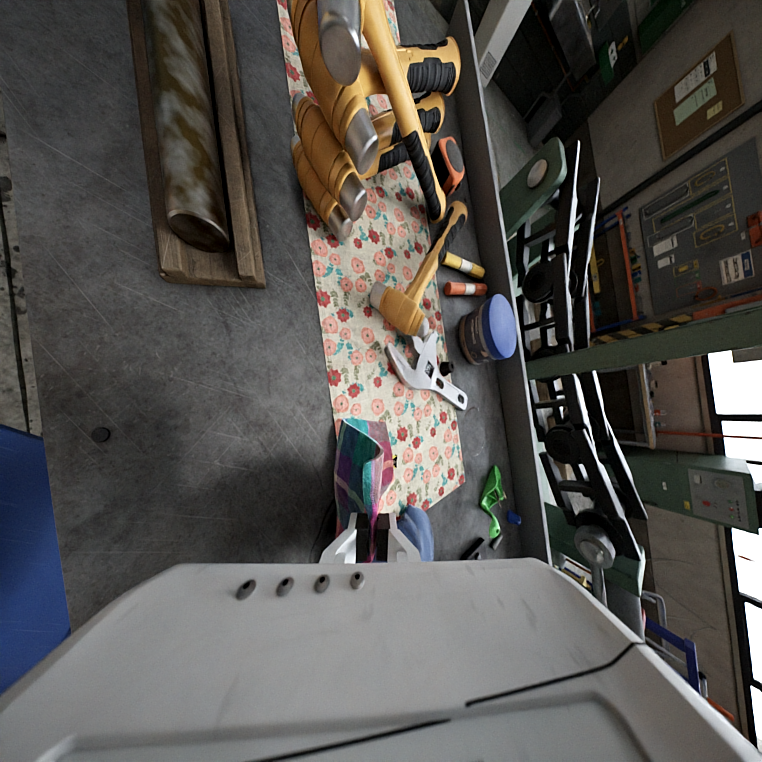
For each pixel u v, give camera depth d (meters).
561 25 1.964
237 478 0.179
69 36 0.144
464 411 0.360
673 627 3.033
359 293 0.261
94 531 0.134
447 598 0.063
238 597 0.059
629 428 3.233
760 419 2.214
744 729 2.527
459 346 0.367
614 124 2.936
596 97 2.943
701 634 2.788
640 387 2.704
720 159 2.226
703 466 2.365
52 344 0.131
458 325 0.371
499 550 0.386
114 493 0.140
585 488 0.439
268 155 0.215
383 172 0.301
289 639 0.050
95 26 0.152
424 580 0.069
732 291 2.269
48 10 0.140
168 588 0.060
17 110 0.130
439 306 0.344
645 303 2.905
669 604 3.046
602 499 0.411
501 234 0.380
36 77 0.135
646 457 2.821
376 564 0.075
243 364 0.189
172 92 0.137
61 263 0.135
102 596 0.134
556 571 0.074
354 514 0.119
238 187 0.180
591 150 3.203
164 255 0.150
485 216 0.406
